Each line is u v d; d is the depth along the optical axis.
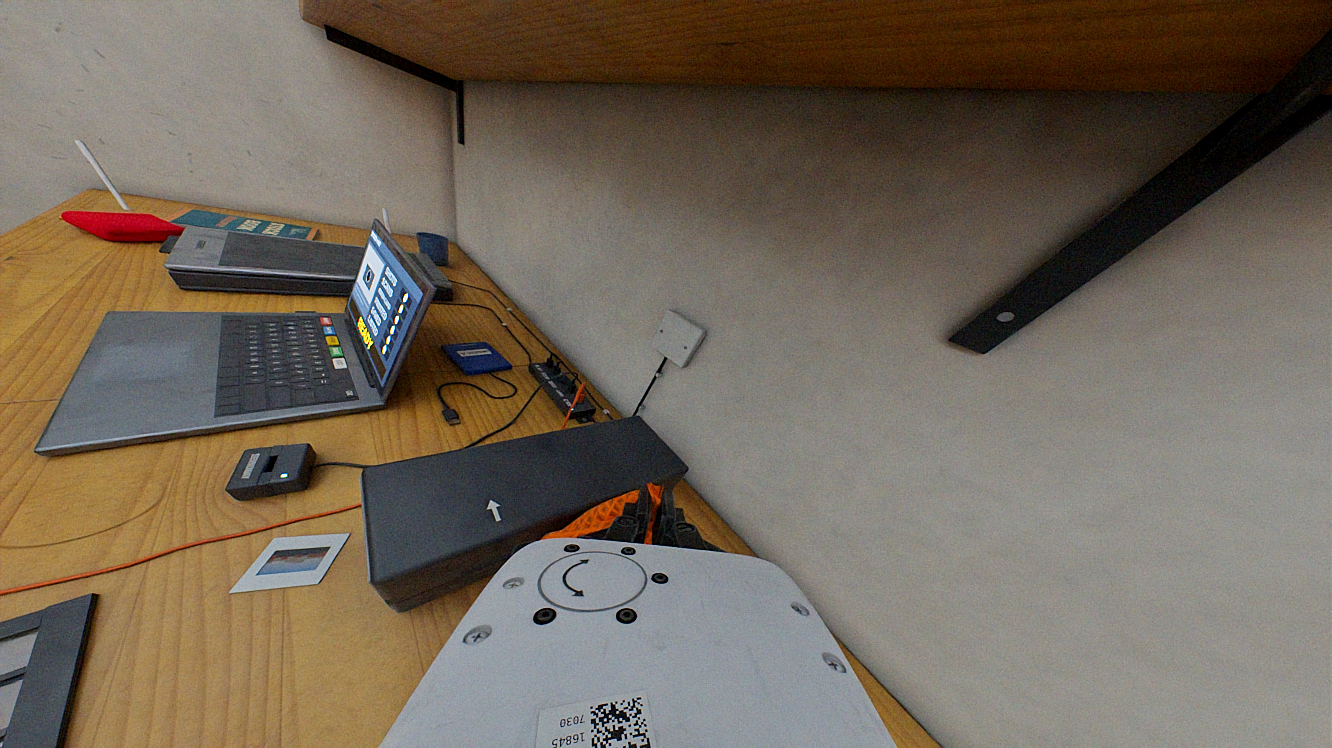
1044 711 0.237
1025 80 0.169
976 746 0.274
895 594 0.297
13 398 0.314
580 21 0.271
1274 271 0.145
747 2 0.181
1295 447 0.150
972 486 0.240
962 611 0.261
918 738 0.292
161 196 0.784
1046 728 0.238
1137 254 0.169
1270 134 0.134
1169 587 0.184
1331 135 0.131
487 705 0.056
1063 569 0.214
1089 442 0.194
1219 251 0.153
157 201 0.766
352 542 0.294
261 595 0.247
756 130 0.301
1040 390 0.205
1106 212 0.173
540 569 0.096
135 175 0.744
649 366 0.496
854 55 0.195
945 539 0.259
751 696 0.063
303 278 0.592
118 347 0.381
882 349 0.263
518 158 0.672
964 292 0.221
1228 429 0.161
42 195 0.704
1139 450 0.182
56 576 0.226
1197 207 0.155
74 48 0.610
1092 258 0.173
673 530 0.147
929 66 0.183
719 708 0.059
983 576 0.246
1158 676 0.194
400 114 0.882
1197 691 0.185
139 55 0.646
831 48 0.196
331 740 0.201
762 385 0.354
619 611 0.080
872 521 0.298
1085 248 0.174
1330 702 0.157
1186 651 0.185
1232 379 0.158
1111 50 0.136
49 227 0.560
